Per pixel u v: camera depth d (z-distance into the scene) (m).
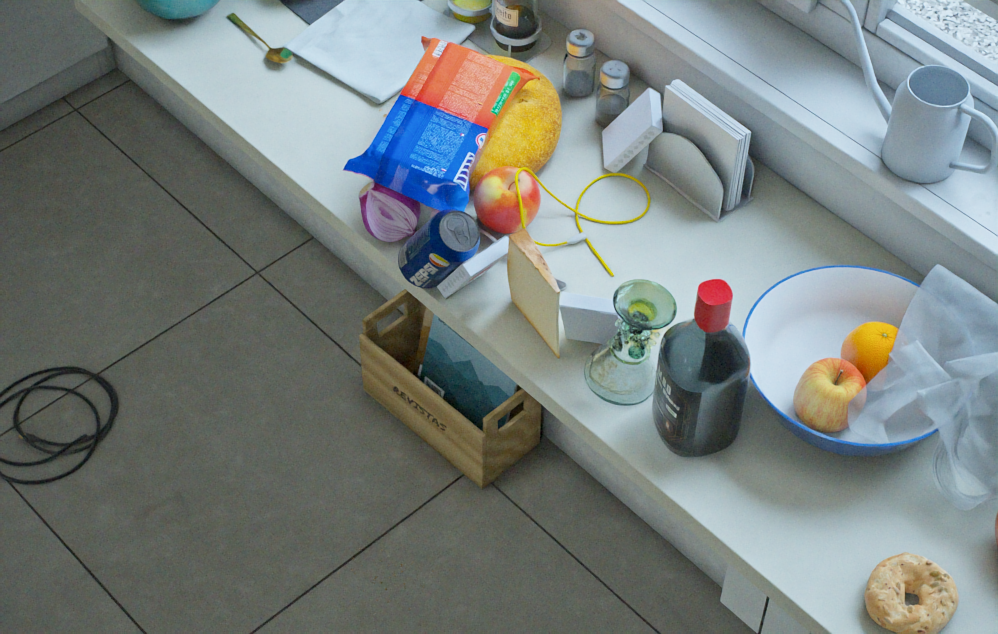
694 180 2.088
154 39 2.300
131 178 3.396
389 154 2.020
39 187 3.378
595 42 2.292
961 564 1.782
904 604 1.728
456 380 2.967
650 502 2.833
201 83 2.245
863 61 1.977
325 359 3.106
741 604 2.542
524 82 2.134
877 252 2.061
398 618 2.765
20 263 3.250
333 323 3.160
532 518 2.890
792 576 1.771
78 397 3.047
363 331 2.946
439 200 2.013
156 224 3.317
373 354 2.945
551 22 2.327
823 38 2.105
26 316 3.166
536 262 1.896
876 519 1.817
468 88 2.093
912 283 1.920
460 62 2.115
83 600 2.782
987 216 1.928
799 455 1.869
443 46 2.129
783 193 2.123
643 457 1.866
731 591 2.544
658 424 1.863
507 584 2.807
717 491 1.838
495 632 2.750
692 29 2.130
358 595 2.792
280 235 3.300
